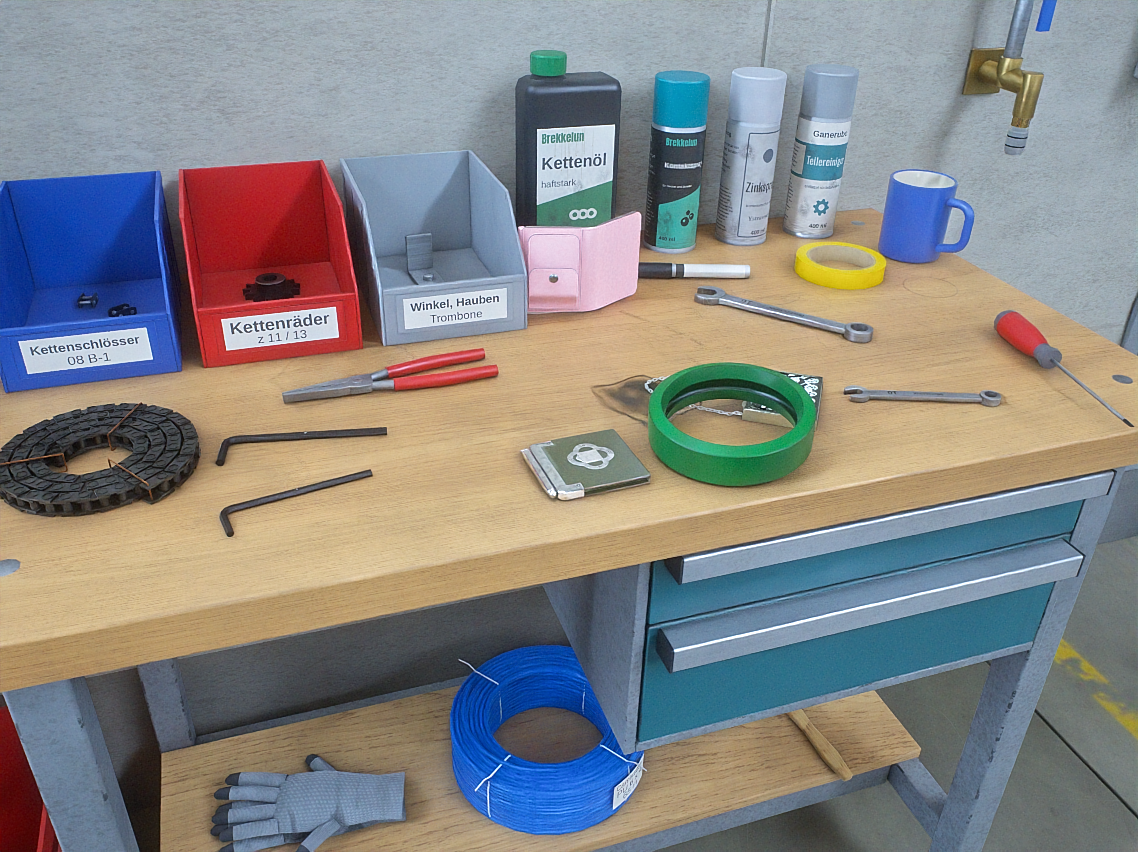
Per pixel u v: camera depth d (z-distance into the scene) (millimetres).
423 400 900
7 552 700
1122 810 1571
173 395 896
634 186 1272
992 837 1522
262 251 1132
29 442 795
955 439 865
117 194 1051
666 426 804
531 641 1618
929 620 1003
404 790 1336
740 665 941
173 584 675
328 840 1268
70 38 990
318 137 1115
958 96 1363
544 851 1262
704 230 1305
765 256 1230
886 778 1438
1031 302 1128
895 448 850
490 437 848
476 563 714
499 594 1544
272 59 1059
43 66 994
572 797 1253
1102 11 1371
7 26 967
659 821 1305
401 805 1277
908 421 890
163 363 926
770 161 1212
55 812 779
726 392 885
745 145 1196
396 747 1398
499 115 1169
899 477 816
